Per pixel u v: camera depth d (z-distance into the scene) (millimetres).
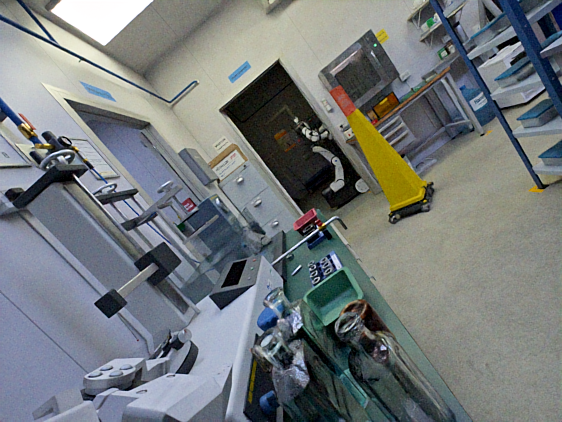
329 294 617
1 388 543
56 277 782
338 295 615
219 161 2899
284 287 879
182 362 488
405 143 2885
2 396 537
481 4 2734
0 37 1301
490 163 2308
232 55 3218
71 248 690
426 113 3377
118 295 536
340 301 596
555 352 952
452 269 1594
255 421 349
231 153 2884
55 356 656
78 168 705
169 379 139
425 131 3426
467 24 3198
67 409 89
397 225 2488
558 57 1128
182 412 111
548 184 1651
